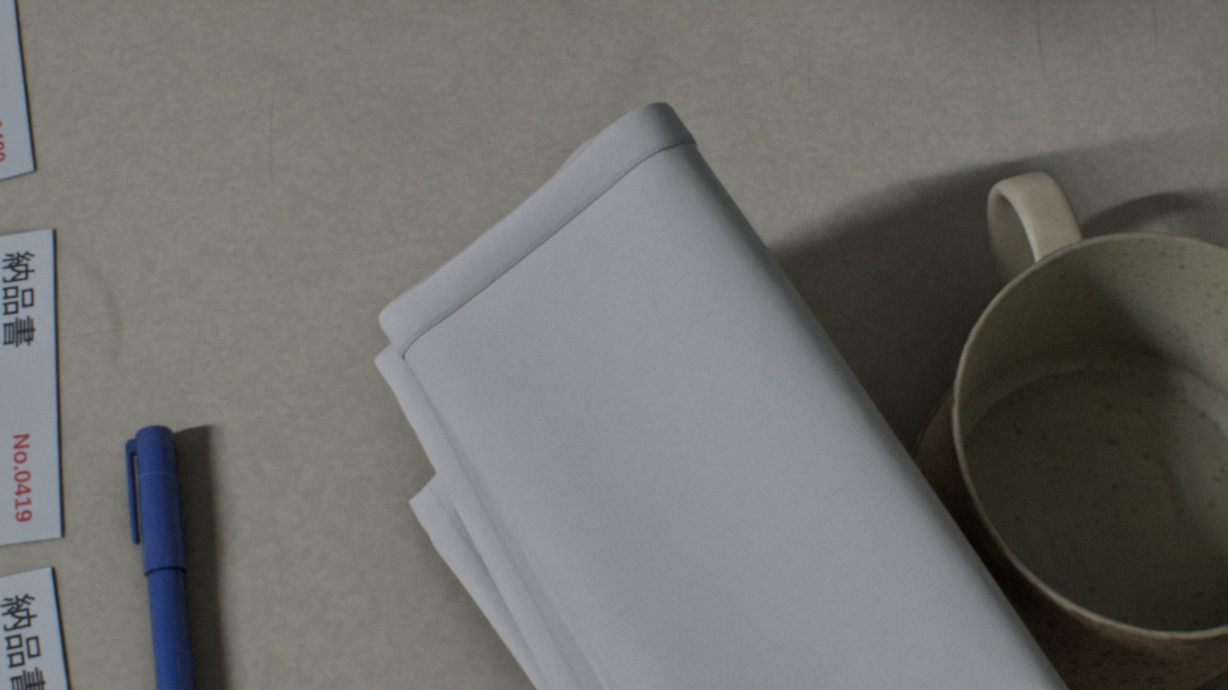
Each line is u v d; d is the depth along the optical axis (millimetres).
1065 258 484
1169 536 529
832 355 453
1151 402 545
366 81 601
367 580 538
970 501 458
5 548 543
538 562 480
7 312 571
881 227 578
